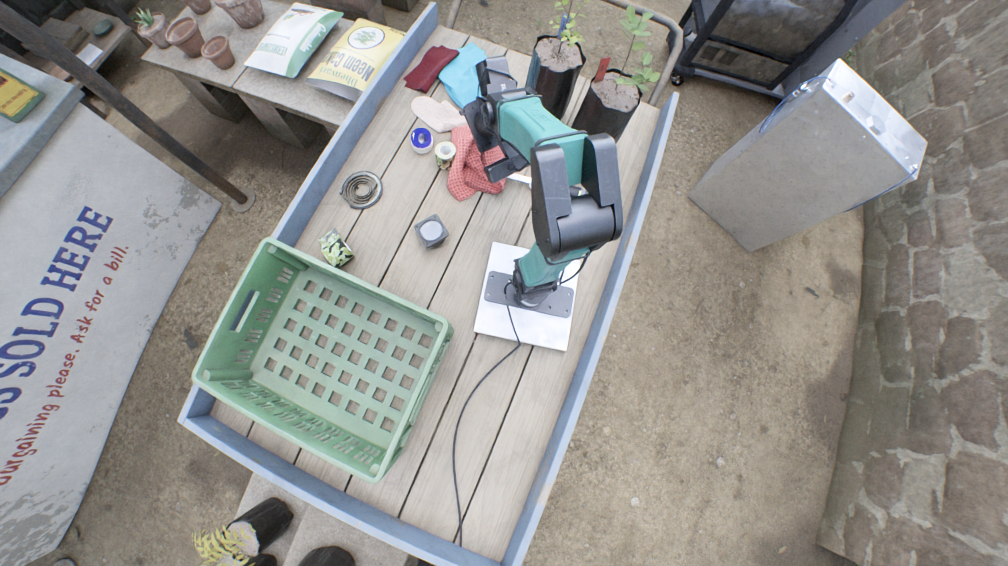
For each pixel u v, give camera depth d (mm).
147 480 1251
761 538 1354
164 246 1333
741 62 1683
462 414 712
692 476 1412
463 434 702
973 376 1014
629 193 858
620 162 878
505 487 681
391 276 772
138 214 1157
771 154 1240
